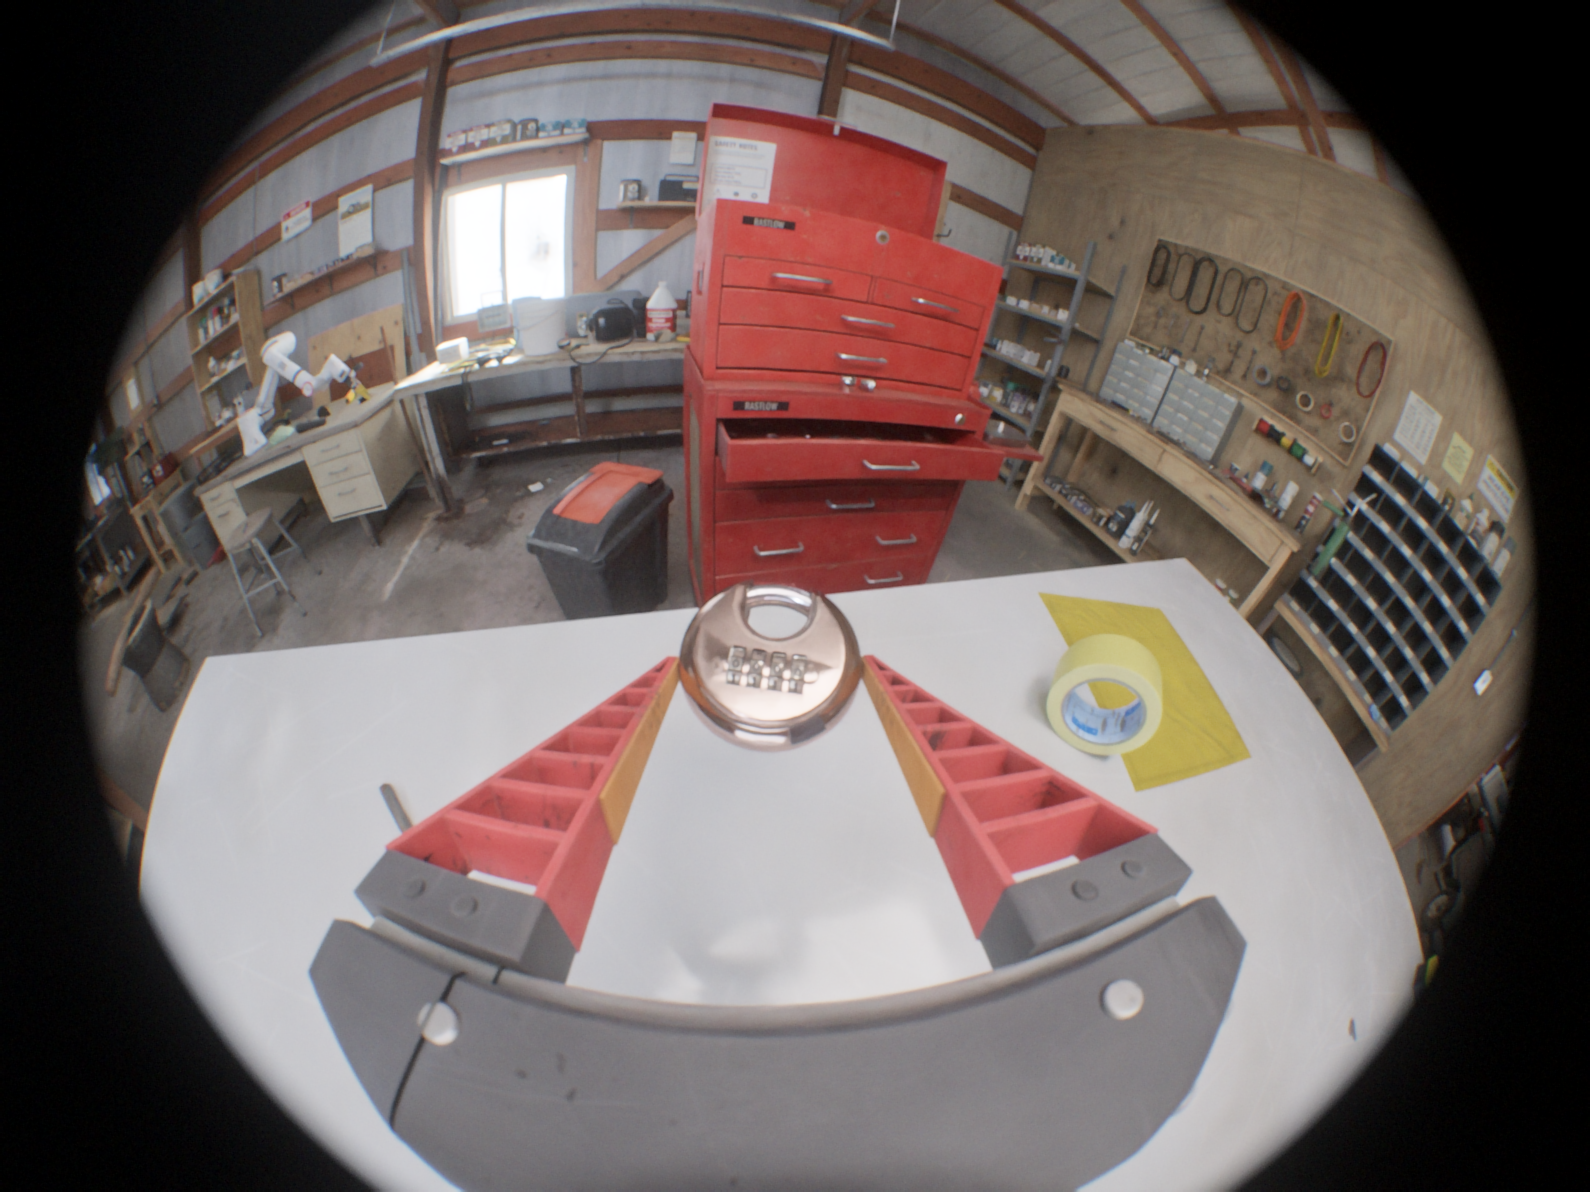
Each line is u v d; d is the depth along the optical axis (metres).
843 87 1.356
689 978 0.178
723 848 0.247
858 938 0.211
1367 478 0.642
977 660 0.411
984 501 2.539
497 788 0.069
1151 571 0.644
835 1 0.755
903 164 0.748
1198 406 1.480
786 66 1.172
